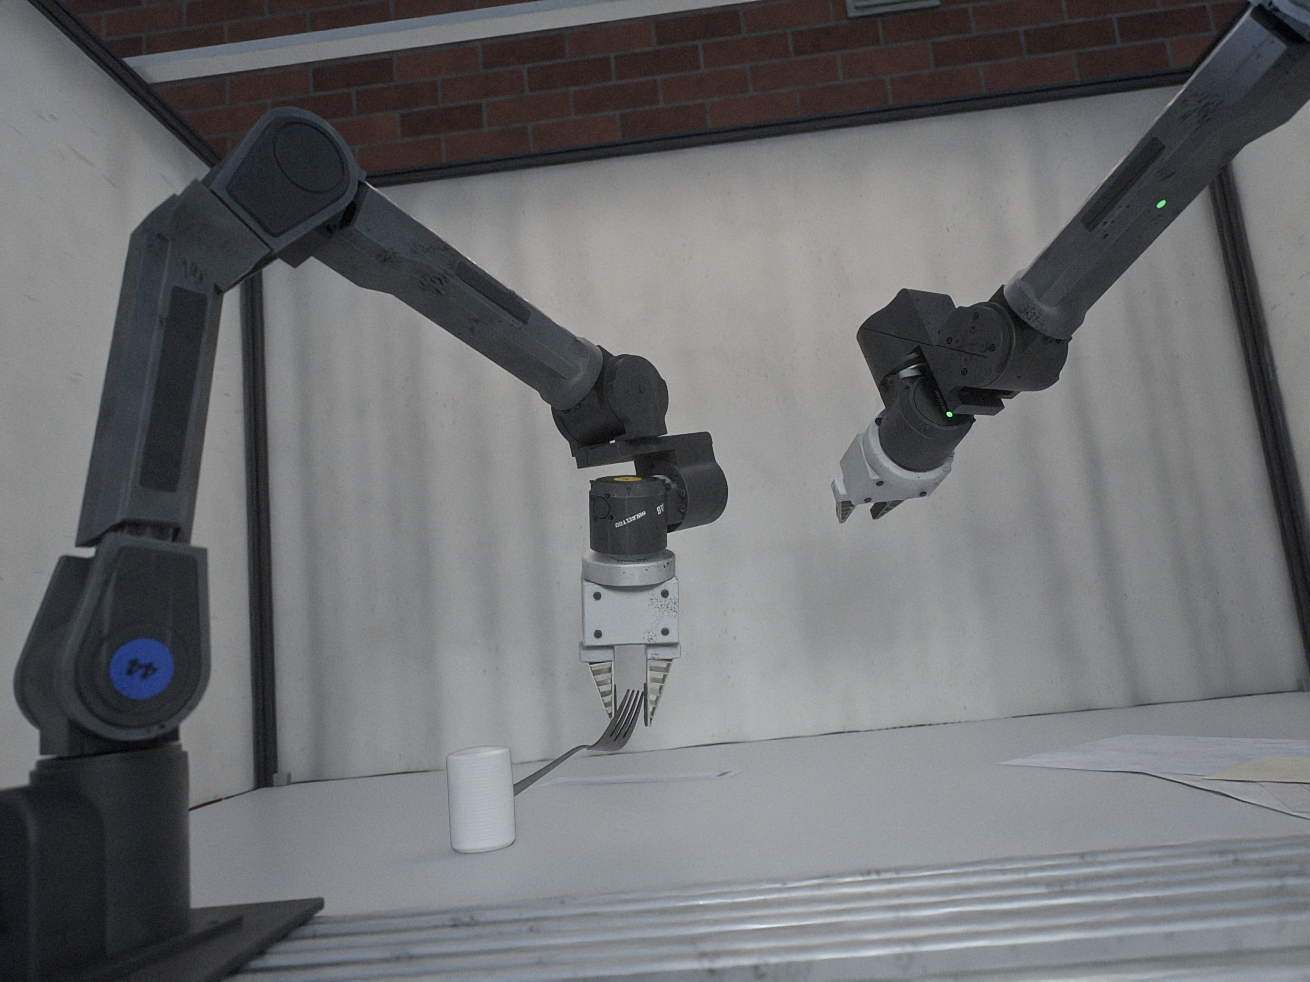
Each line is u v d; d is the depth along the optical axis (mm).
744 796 884
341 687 1401
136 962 389
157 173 1284
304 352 1494
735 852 657
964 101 1446
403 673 1410
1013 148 1454
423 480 1439
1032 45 2465
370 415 1473
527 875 649
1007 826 655
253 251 495
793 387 1433
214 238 485
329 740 1393
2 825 379
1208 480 1365
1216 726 1036
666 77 2530
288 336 1503
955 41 2483
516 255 1488
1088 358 1402
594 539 700
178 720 422
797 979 346
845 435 1409
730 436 1418
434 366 1466
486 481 1437
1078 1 2475
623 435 687
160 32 2669
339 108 2589
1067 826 637
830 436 1406
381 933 442
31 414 995
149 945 406
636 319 1457
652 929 395
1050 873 425
